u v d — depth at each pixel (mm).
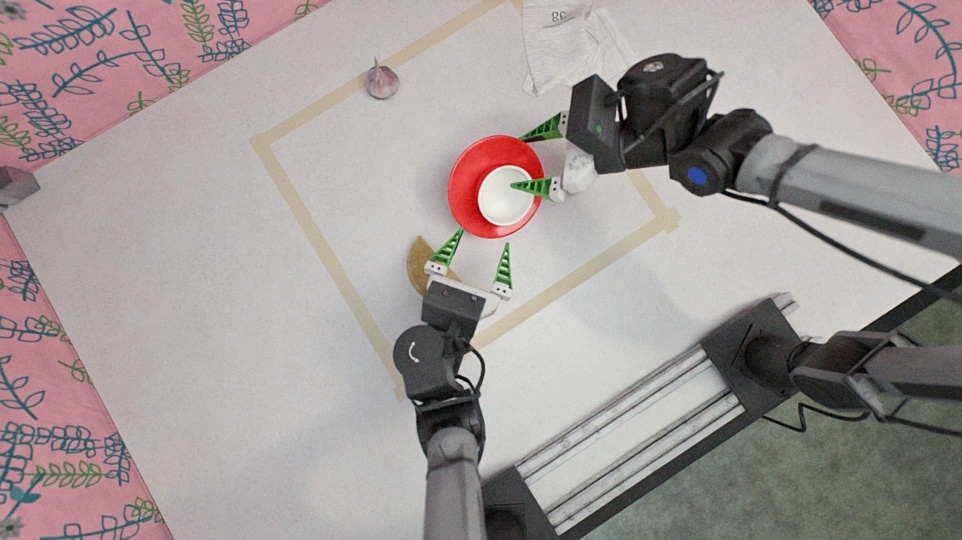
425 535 284
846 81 639
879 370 365
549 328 605
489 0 659
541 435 590
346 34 655
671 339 602
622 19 653
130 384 603
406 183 630
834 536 1415
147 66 590
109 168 637
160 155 638
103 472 548
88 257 623
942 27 535
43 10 469
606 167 444
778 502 1428
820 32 647
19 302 577
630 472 555
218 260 620
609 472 572
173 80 632
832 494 1429
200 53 617
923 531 1414
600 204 623
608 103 377
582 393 595
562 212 623
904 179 256
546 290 611
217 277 618
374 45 653
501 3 658
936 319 1485
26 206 632
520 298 610
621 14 654
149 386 603
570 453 558
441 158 633
